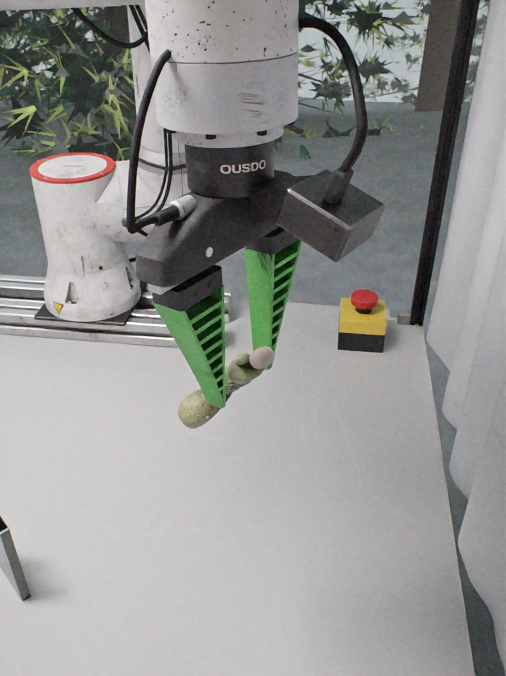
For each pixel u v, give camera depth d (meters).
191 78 0.322
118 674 0.581
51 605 0.637
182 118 0.335
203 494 0.754
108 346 1.000
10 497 0.751
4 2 0.383
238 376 0.433
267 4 0.309
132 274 1.008
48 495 0.754
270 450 0.813
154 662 0.590
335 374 0.940
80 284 0.951
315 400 0.893
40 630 0.616
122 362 0.966
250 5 0.305
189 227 0.349
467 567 0.665
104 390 0.912
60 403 0.889
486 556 0.622
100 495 0.753
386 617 0.626
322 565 0.674
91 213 0.900
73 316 0.970
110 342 1.009
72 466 0.792
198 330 0.383
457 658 0.592
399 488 0.761
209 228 0.358
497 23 0.745
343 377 0.935
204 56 0.315
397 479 0.772
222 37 0.309
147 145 0.883
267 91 0.328
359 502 0.743
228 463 0.795
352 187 0.359
